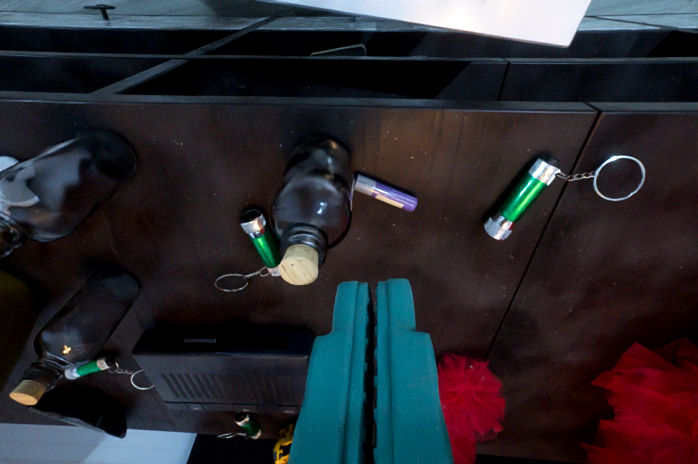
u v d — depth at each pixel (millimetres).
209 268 277
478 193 220
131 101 201
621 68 295
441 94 318
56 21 571
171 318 320
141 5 726
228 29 505
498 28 196
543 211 224
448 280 267
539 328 294
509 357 321
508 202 211
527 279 261
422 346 85
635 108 187
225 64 315
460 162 208
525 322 290
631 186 210
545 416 381
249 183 227
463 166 209
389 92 320
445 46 489
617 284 258
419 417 69
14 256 284
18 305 287
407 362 81
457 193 221
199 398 344
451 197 223
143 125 207
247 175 223
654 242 233
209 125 204
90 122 208
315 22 577
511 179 212
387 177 217
